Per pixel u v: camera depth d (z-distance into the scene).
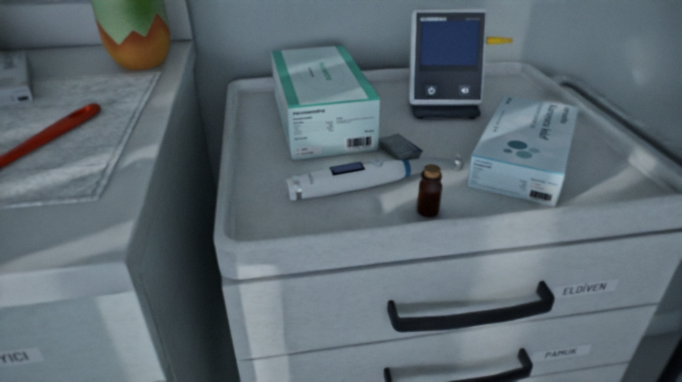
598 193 0.518
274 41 0.775
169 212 0.520
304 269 0.448
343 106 0.553
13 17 0.680
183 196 0.602
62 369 0.419
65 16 0.690
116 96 0.558
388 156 0.585
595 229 0.480
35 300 0.337
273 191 0.526
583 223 0.472
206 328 0.673
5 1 0.685
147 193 0.404
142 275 0.404
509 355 0.572
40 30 0.694
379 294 0.481
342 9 0.764
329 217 0.487
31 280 0.327
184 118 0.660
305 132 0.561
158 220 0.471
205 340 0.657
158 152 0.459
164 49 0.632
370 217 0.486
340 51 0.688
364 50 0.806
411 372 0.560
